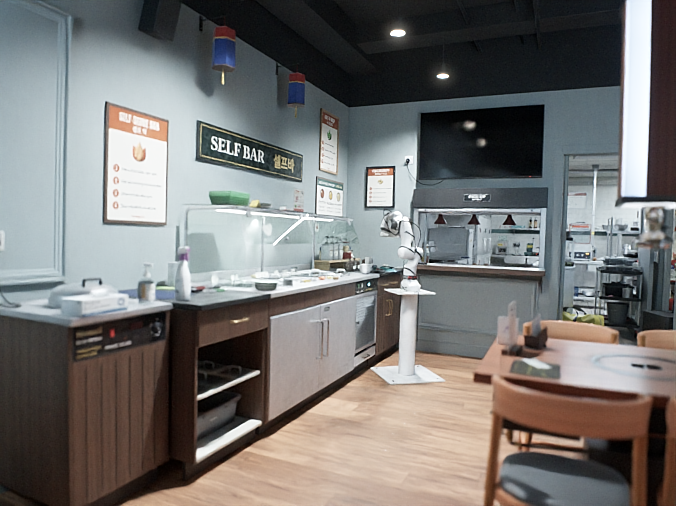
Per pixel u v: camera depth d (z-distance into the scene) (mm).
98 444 2017
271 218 4271
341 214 5590
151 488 2320
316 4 4043
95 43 2588
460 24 4414
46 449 1947
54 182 2415
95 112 2612
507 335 2276
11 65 2188
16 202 2244
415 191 5313
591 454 1861
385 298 4845
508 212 5110
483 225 10254
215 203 3183
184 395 2384
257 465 2599
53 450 1929
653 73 1782
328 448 2838
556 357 2051
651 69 1784
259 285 2962
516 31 4405
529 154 4816
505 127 4903
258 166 4015
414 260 4349
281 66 4221
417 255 4346
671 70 1757
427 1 4297
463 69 5143
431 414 3434
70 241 2511
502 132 4917
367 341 4467
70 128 2481
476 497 2323
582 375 1778
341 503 2247
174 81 3138
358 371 4471
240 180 3837
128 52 2791
